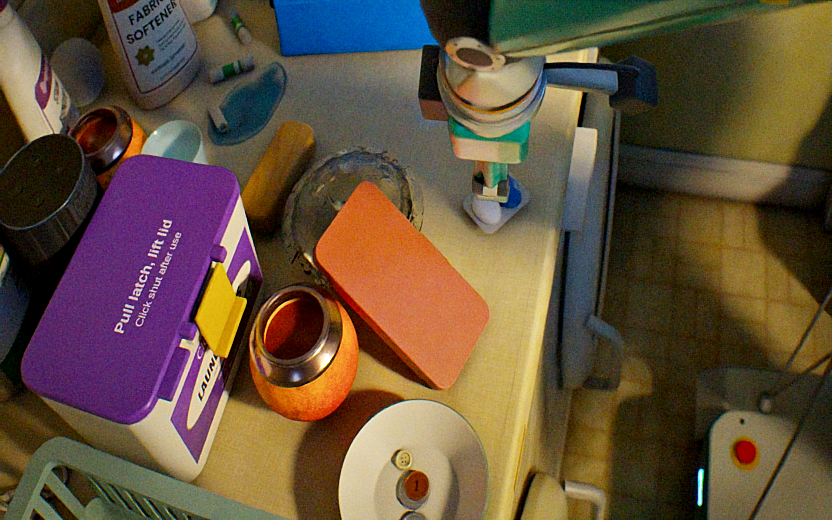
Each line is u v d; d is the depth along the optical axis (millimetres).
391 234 654
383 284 635
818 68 1502
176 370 539
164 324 561
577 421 1511
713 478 1189
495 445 596
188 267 591
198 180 645
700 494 1227
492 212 715
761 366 1512
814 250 1653
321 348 584
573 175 932
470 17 368
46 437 648
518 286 683
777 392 1222
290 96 874
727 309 1605
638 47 1613
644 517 1370
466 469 573
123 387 531
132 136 772
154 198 639
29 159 658
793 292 1600
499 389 625
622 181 1841
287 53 910
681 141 1729
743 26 1502
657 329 1606
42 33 908
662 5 298
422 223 741
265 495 595
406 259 650
